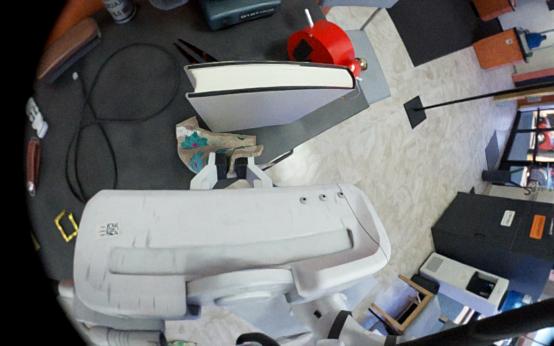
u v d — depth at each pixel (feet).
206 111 0.540
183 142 0.915
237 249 0.302
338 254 0.343
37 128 0.450
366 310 5.091
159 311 0.178
